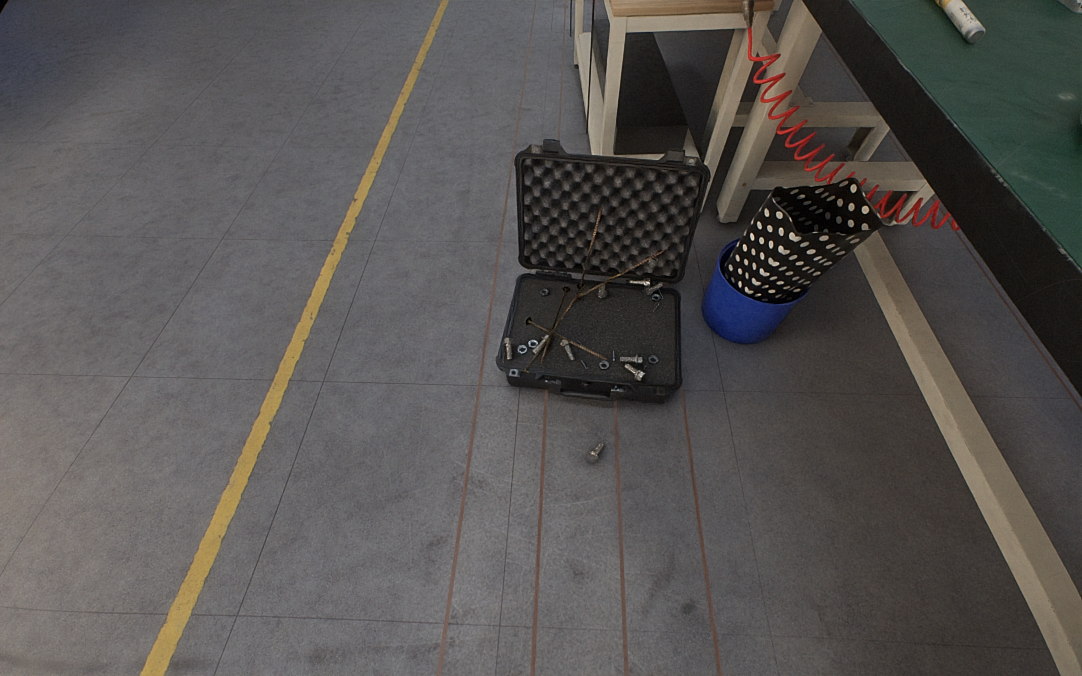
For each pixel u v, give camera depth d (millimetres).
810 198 892
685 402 1118
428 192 1594
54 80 2079
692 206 1019
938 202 962
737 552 922
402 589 892
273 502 991
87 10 2530
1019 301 329
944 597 873
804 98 1544
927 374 934
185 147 1771
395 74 2091
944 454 1033
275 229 1497
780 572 900
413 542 942
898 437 1058
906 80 444
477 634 848
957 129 385
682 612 864
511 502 987
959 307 1274
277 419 1105
